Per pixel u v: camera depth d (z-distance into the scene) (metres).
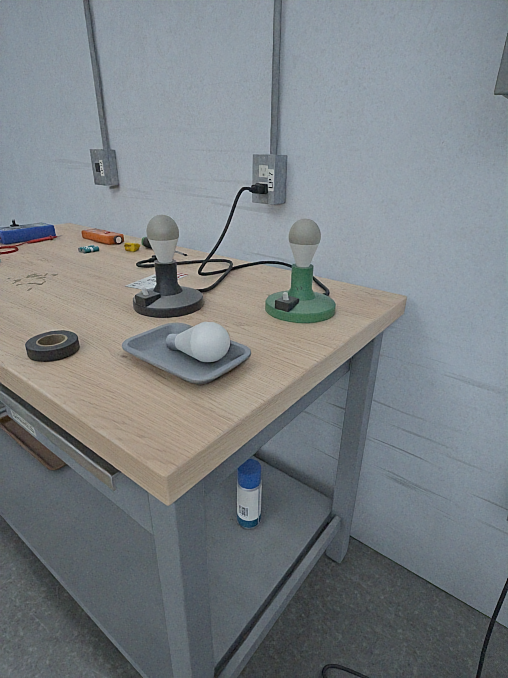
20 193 1.912
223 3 0.976
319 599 1.140
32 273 0.999
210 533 1.098
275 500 1.205
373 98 0.844
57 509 1.160
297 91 0.938
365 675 0.977
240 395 0.525
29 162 1.768
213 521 1.133
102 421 0.470
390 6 0.772
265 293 0.895
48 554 1.033
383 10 0.782
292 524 1.129
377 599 1.143
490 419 0.920
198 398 0.517
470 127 0.760
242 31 0.970
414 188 0.855
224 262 1.129
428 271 0.894
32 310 0.778
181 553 0.510
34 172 1.771
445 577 1.148
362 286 0.954
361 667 0.992
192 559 0.535
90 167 1.514
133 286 0.917
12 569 1.204
